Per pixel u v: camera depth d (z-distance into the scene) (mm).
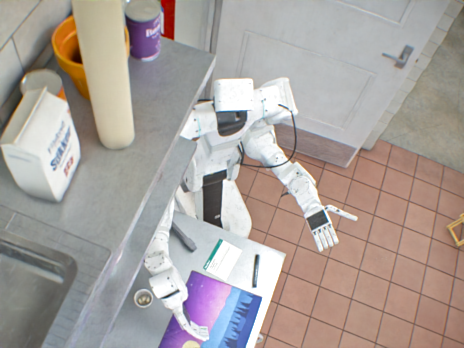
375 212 2975
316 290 2748
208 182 2008
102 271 791
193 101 970
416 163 3149
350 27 2148
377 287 2776
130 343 1681
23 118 717
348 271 2807
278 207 2953
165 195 1259
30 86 825
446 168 3145
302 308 2701
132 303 1739
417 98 3375
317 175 3059
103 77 723
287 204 2963
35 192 838
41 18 851
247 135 1893
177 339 1694
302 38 2311
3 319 749
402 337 2665
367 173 3087
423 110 3333
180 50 1016
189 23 2625
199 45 2743
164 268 1586
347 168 3093
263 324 2651
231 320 1733
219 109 1461
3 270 781
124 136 876
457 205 3034
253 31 2382
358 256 2849
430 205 3020
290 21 2247
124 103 798
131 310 1728
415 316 2722
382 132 2961
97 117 831
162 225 1690
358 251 2862
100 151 904
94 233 837
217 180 2020
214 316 1735
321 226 1701
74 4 608
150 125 935
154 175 890
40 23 855
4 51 785
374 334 2663
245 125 1636
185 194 2623
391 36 2099
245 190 2986
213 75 2768
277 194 2987
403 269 2831
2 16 737
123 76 744
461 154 3202
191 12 2550
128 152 907
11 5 747
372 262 2838
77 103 946
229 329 1720
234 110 1490
